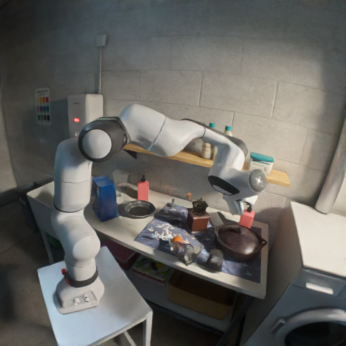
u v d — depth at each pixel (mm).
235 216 1331
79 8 1250
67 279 667
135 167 1593
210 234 1138
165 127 502
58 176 504
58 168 498
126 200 1422
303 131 969
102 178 1180
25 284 1573
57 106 1751
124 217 1231
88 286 686
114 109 1477
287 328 716
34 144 2165
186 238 1093
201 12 949
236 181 572
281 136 1039
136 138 507
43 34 1505
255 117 1068
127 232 1103
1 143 2421
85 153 443
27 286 1559
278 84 940
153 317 1482
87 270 657
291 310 725
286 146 1045
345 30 655
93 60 1389
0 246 1933
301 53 817
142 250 986
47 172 2229
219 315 1121
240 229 978
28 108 1987
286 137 1027
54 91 1700
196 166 1357
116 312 696
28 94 1904
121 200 1416
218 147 634
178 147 531
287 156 1062
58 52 1508
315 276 620
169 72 1187
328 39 719
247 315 1183
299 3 706
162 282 1367
